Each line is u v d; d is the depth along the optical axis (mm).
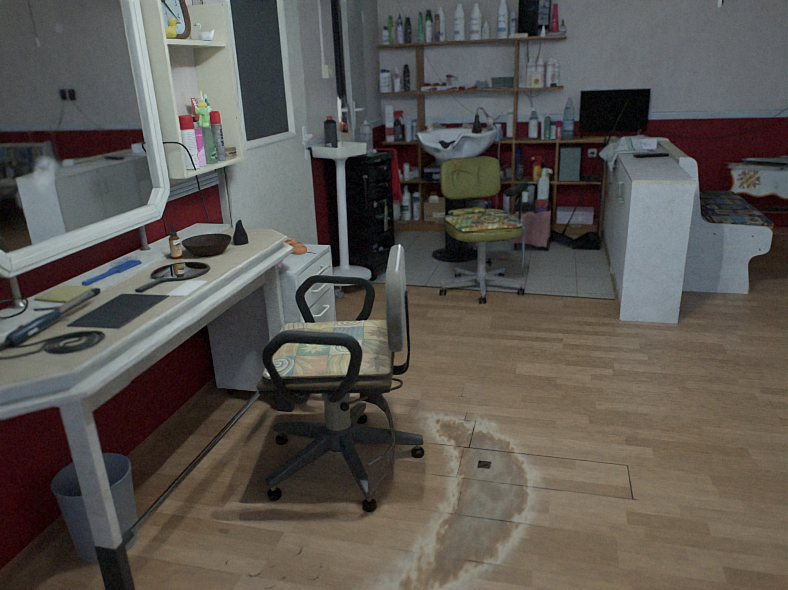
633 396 2729
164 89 2254
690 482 2166
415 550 1913
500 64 5166
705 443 2379
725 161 4999
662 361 3031
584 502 2089
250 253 2269
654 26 4797
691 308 3650
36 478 1957
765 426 2471
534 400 2730
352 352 1878
